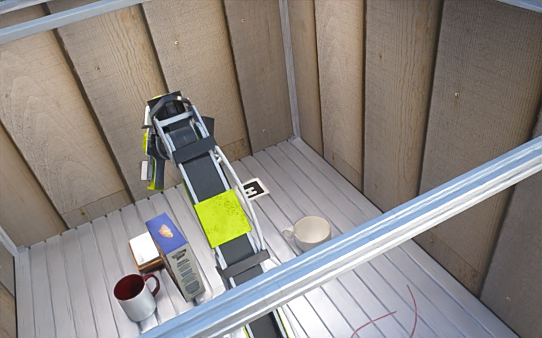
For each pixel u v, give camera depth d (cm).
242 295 30.6
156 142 78.6
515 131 76.1
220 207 69.2
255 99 149.6
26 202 132.5
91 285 124.8
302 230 126.0
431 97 91.9
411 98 98.0
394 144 111.2
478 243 96.8
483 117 81.3
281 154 159.3
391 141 111.9
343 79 121.2
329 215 132.5
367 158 126.4
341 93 125.2
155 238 107.4
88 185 138.8
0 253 129.1
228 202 69.7
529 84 70.1
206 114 144.1
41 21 80.8
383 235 32.5
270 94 151.3
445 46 82.9
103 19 114.5
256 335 77.3
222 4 126.5
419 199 34.8
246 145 158.8
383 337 101.9
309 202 138.1
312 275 31.0
